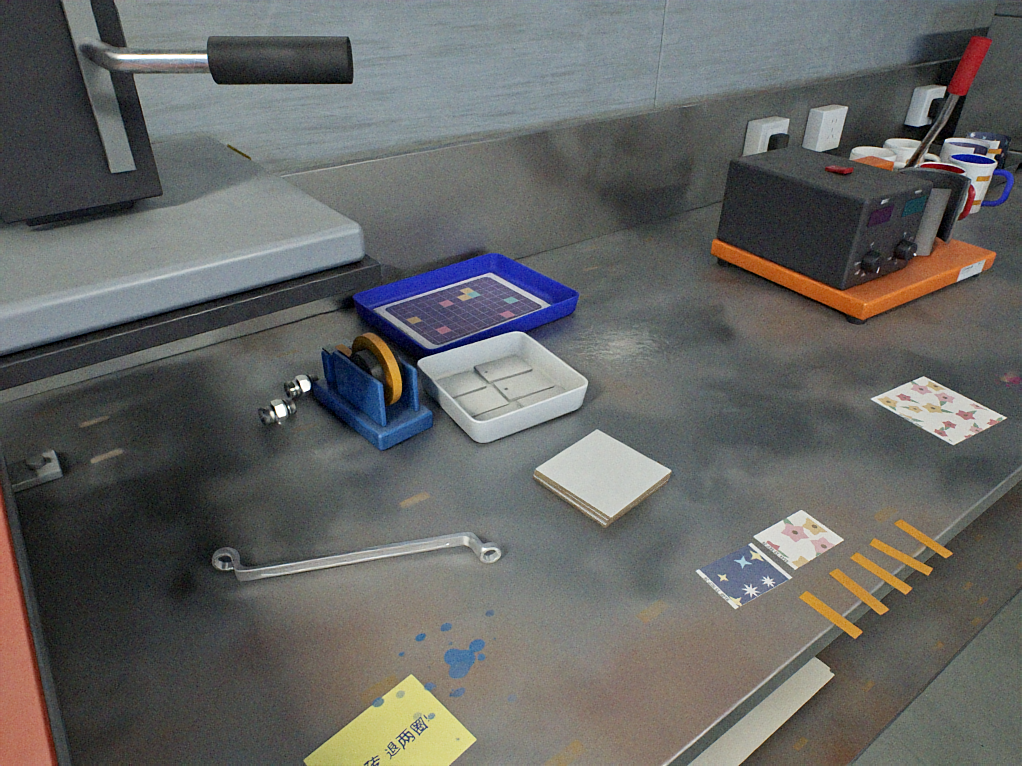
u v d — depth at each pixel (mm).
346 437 763
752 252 1097
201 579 596
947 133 1885
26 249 526
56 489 688
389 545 608
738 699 507
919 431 782
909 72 1642
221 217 588
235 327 936
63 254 519
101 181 563
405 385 760
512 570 607
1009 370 893
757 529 652
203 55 469
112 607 570
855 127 1608
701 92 1389
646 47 1257
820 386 857
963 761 1287
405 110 1038
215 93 879
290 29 898
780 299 1058
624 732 486
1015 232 1304
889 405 823
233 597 580
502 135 1065
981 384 864
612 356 913
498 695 508
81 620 560
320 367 883
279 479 704
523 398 817
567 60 1169
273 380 857
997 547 1488
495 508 672
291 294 559
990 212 1396
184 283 510
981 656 1474
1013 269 1161
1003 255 1211
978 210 1385
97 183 561
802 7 1456
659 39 1267
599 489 673
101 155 555
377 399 725
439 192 1031
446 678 519
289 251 550
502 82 1114
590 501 659
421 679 518
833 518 665
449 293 1050
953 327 988
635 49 1244
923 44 1788
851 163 1063
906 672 1235
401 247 1033
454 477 709
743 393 843
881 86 1598
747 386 856
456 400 812
